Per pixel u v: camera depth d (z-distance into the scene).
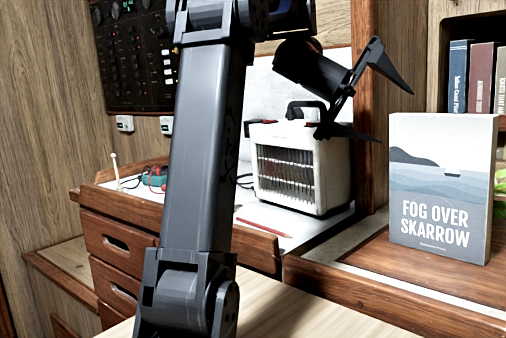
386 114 0.770
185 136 0.360
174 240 0.345
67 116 1.723
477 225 0.536
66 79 1.703
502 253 0.575
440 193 0.562
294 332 0.462
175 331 0.343
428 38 0.859
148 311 0.338
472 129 0.514
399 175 0.601
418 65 0.848
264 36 0.398
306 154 0.744
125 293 1.115
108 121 1.855
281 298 0.533
